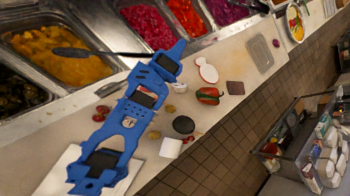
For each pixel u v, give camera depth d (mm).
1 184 298
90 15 365
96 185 344
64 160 346
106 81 396
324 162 1433
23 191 317
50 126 333
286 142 2268
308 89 2878
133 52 417
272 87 2100
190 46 537
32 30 347
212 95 539
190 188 1396
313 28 1170
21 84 349
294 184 1867
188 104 540
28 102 364
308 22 1106
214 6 645
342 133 1822
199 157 1429
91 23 367
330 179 1466
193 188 1417
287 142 2258
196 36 626
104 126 241
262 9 750
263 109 2013
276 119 2243
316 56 2978
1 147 300
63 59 381
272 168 2066
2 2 334
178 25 537
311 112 3017
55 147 340
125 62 417
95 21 372
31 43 342
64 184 350
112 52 388
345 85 3186
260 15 762
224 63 628
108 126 244
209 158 1506
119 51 407
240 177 1838
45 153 331
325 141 1557
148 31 502
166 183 1244
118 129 254
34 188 326
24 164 314
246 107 1791
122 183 424
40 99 374
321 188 1574
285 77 2298
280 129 2095
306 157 1430
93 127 379
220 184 1634
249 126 1858
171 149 470
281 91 2260
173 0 538
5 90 331
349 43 3850
